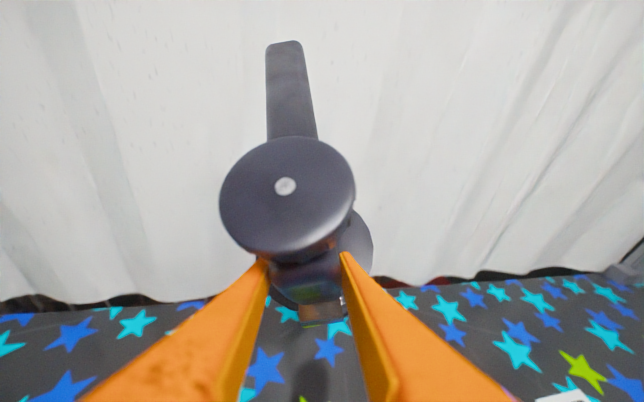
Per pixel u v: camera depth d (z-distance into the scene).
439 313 0.400
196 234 0.306
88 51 0.192
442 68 0.277
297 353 0.311
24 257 0.290
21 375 0.252
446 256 0.452
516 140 0.345
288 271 0.074
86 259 0.301
